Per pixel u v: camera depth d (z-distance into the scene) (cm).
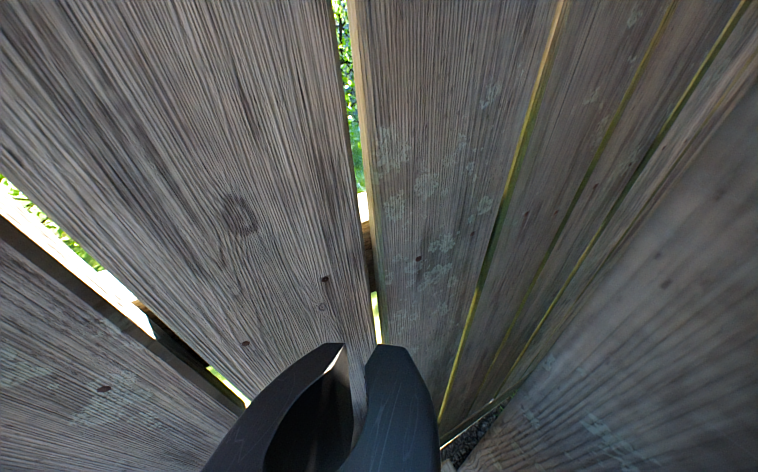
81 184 8.4
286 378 10.5
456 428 77.0
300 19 8.7
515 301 36.8
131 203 9.3
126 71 7.5
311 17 8.8
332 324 19.1
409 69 11.3
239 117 9.4
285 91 9.6
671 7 17.8
